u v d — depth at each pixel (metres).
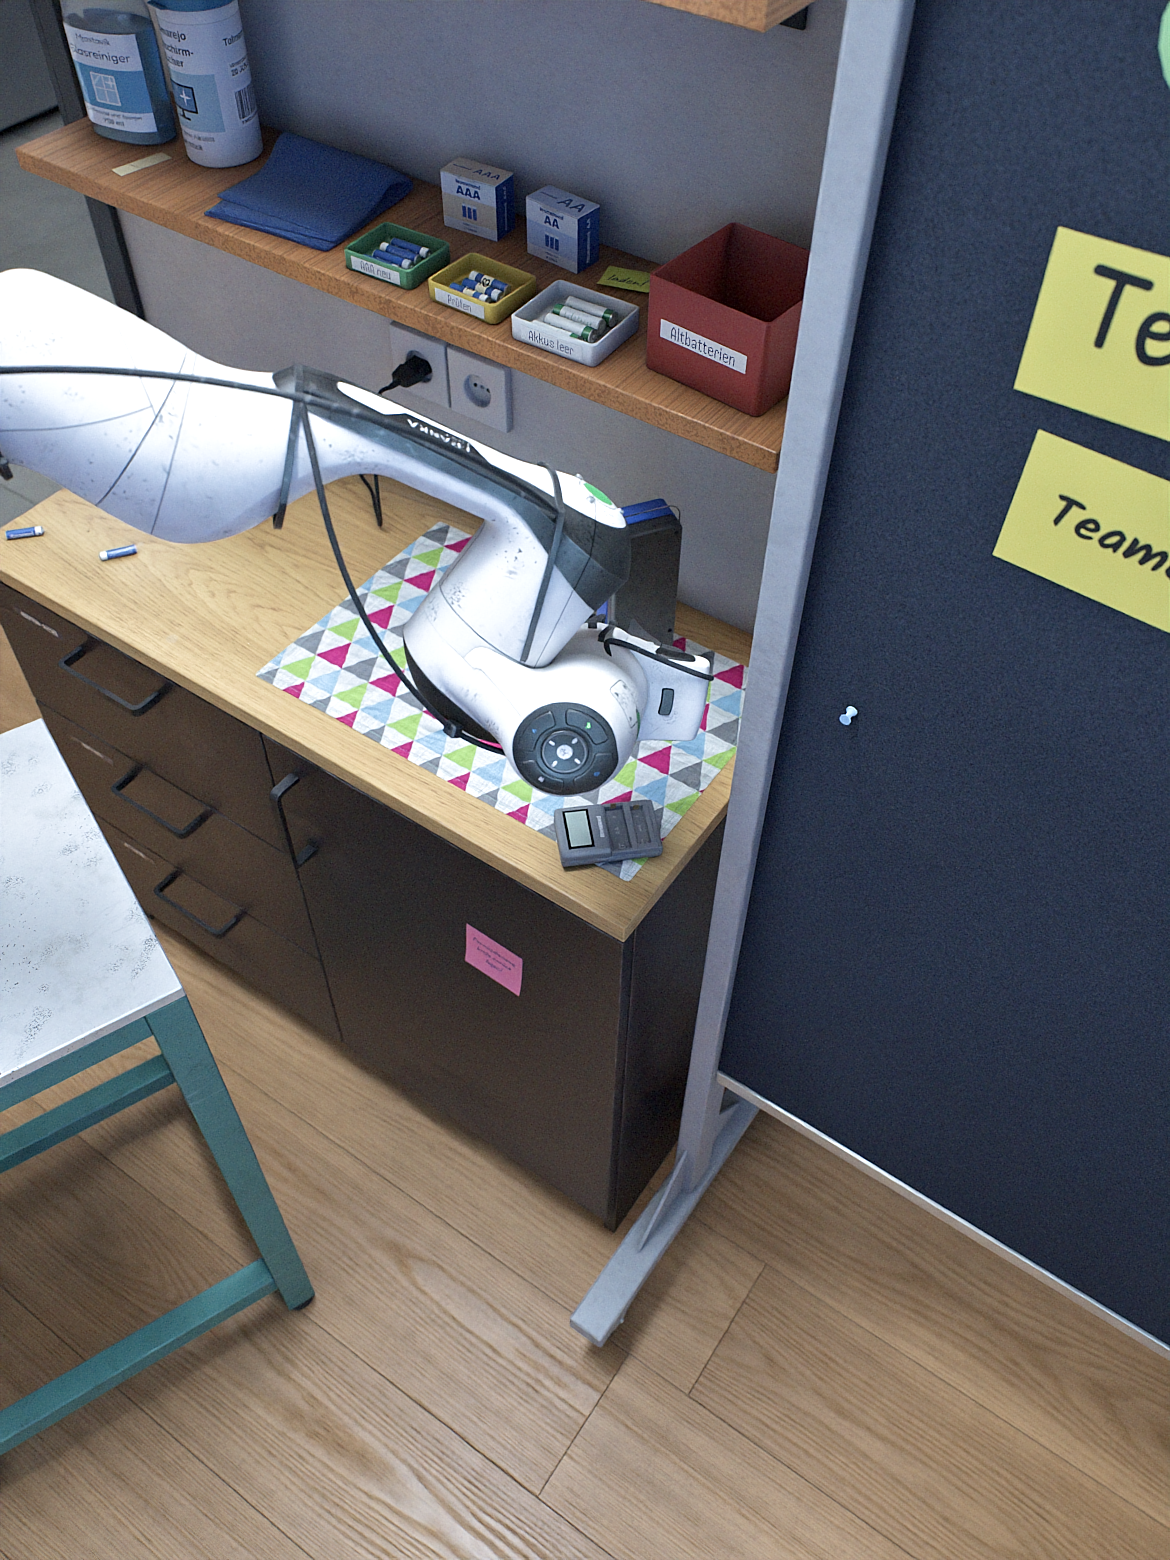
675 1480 1.639
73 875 1.228
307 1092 1.975
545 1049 1.510
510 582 0.845
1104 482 0.752
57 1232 1.831
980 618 0.867
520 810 1.310
